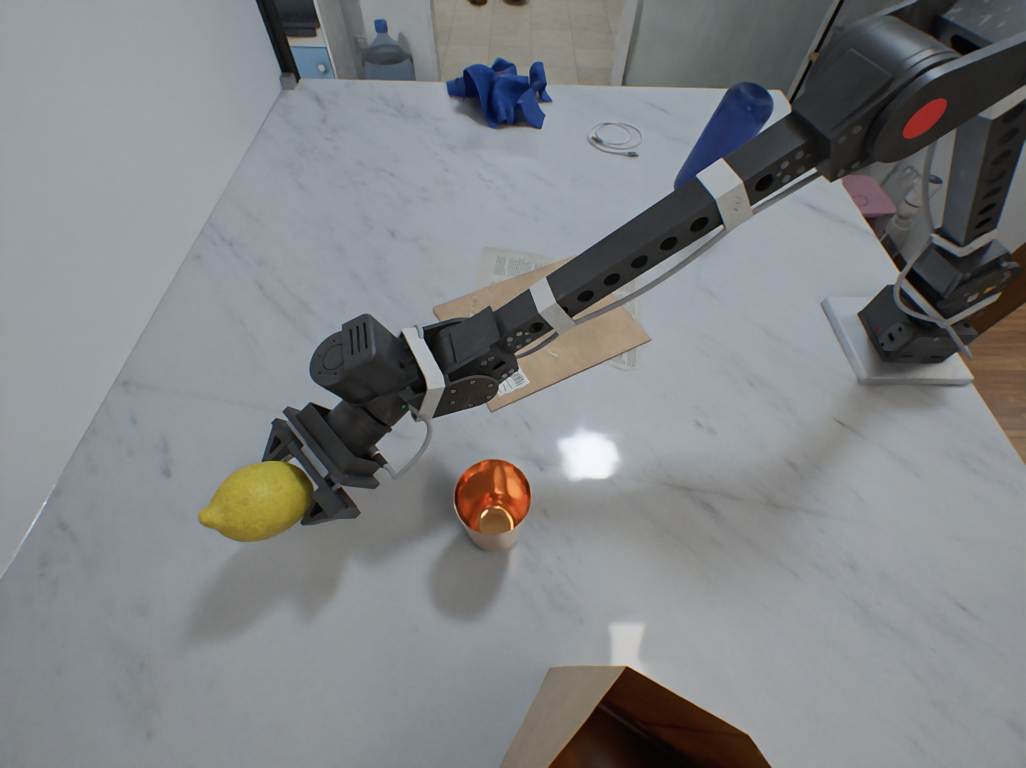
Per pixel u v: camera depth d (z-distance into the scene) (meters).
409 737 0.438
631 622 0.496
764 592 0.516
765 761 0.249
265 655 0.472
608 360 0.689
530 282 0.770
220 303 0.733
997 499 0.583
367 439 0.458
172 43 0.751
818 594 0.516
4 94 0.502
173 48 0.753
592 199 0.905
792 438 0.624
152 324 0.706
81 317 0.596
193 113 0.802
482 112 1.079
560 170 0.957
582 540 0.543
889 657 0.484
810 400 0.659
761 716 0.453
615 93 1.145
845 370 0.690
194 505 0.555
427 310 0.735
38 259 0.541
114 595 0.499
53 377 0.560
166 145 0.740
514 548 0.536
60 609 0.490
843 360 0.700
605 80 2.993
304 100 1.090
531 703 0.455
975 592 0.521
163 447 0.595
